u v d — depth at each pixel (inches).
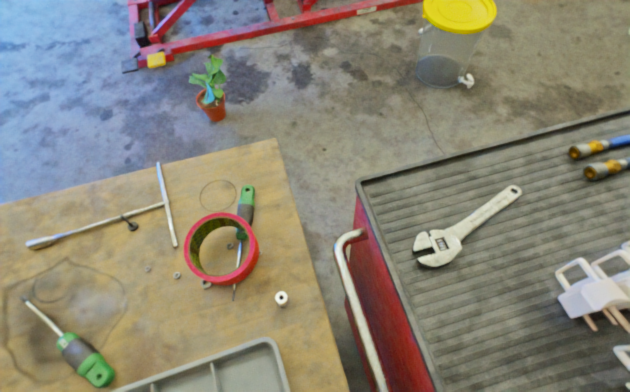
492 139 70.94
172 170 28.01
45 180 69.64
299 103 77.08
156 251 24.85
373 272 25.83
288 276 23.70
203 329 22.29
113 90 80.59
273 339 21.89
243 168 27.90
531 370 18.28
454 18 66.20
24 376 21.47
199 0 95.35
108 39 89.00
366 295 31.20
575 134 25.23
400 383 26.71
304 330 22.07
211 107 71.28
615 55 80.55
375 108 75.73
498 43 83.94
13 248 25.30
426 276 20.75
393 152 70.24
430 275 20.77
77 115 77.38
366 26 88.22
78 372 20.41
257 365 21.15
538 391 17.89
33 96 80.38
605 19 86.12
